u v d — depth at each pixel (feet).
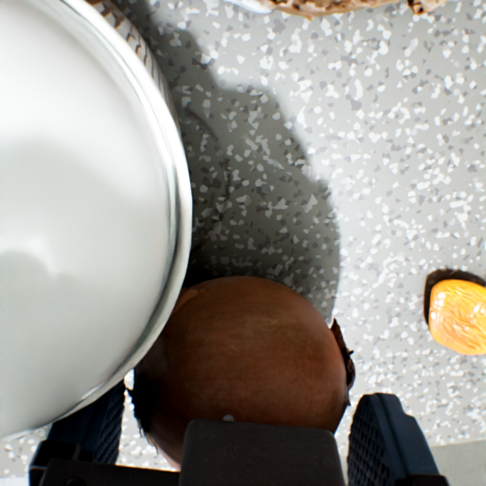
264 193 0.754
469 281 0.849
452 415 0.949
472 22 0.700
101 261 0.395
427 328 0.871
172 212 0.473
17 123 0.350
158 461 0.904
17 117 0.349
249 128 0.718
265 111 0.712
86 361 0.428
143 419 0.660
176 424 0.610
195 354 0.606
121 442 0.880
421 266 0.827
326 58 0.696
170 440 0.625
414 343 0.879
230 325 0.616
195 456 0.388
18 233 0.367
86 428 0.538
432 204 0.791
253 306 0.634
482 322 0.846
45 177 0.363
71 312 0.402
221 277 0.715
